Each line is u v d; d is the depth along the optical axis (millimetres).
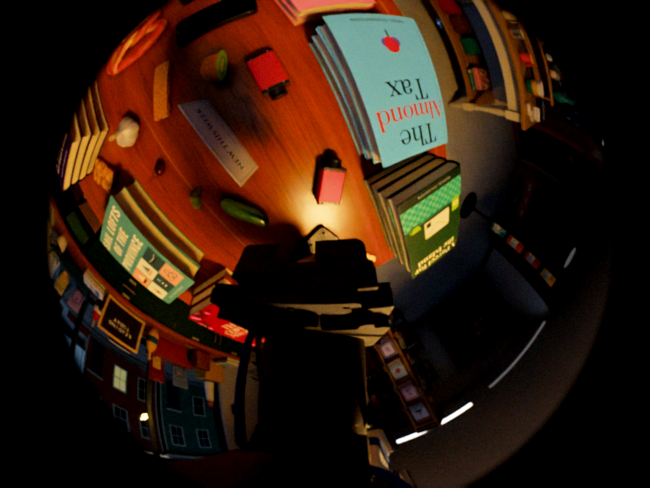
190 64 93
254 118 202
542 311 1400
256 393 1587
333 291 54
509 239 1125
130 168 135
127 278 565
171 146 166
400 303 2763
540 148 856
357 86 145
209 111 155
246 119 198
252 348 2235
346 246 65
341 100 216
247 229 311
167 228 227
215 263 330
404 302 2809
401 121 183
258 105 191
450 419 1222
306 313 56
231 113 183
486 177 1572
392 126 186
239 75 147
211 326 319
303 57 158
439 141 215
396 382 997
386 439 106
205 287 322
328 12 91
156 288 214
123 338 328
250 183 263
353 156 290
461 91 819
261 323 55
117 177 121
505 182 1840
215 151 165
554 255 2289
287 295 52
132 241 147
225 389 1227
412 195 228
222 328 334
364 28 89
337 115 237
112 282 399
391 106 168
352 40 101
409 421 2199
